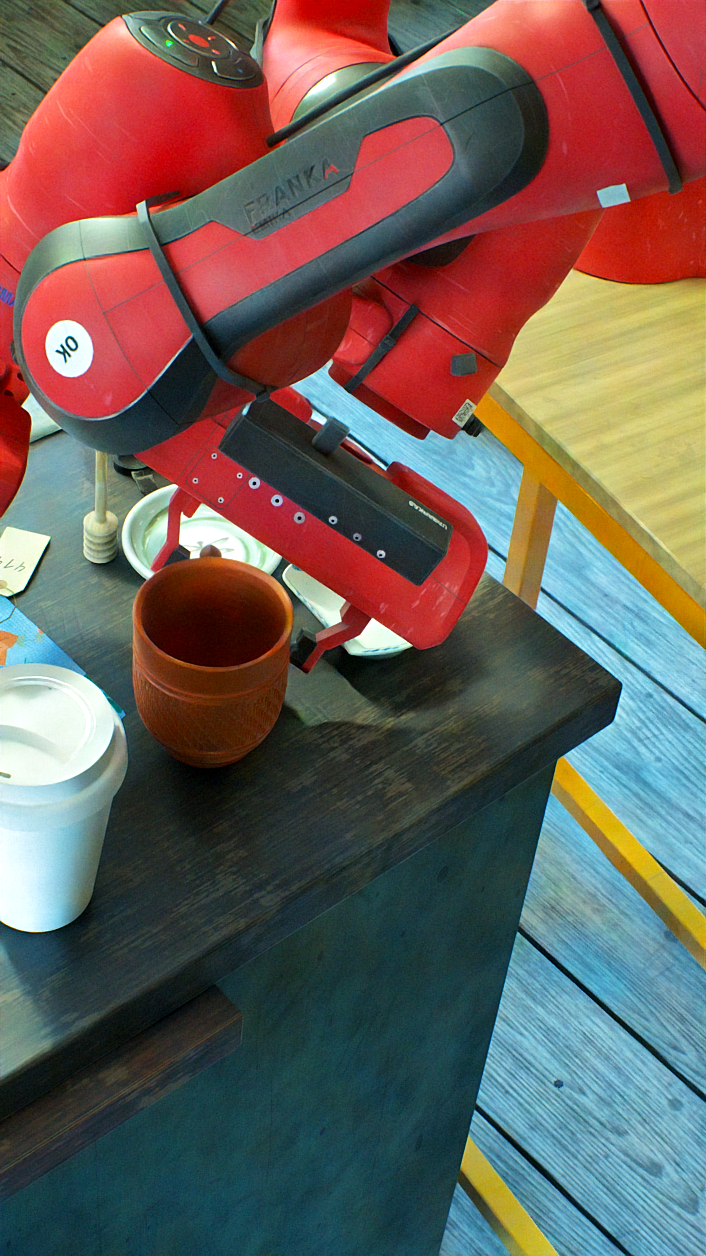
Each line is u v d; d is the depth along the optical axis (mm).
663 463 1334
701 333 1437
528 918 2230
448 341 1070
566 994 2162
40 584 1232
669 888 2100
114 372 862
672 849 2313
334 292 839
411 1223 1564
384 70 918
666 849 2312
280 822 1120
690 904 2088
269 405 1057
